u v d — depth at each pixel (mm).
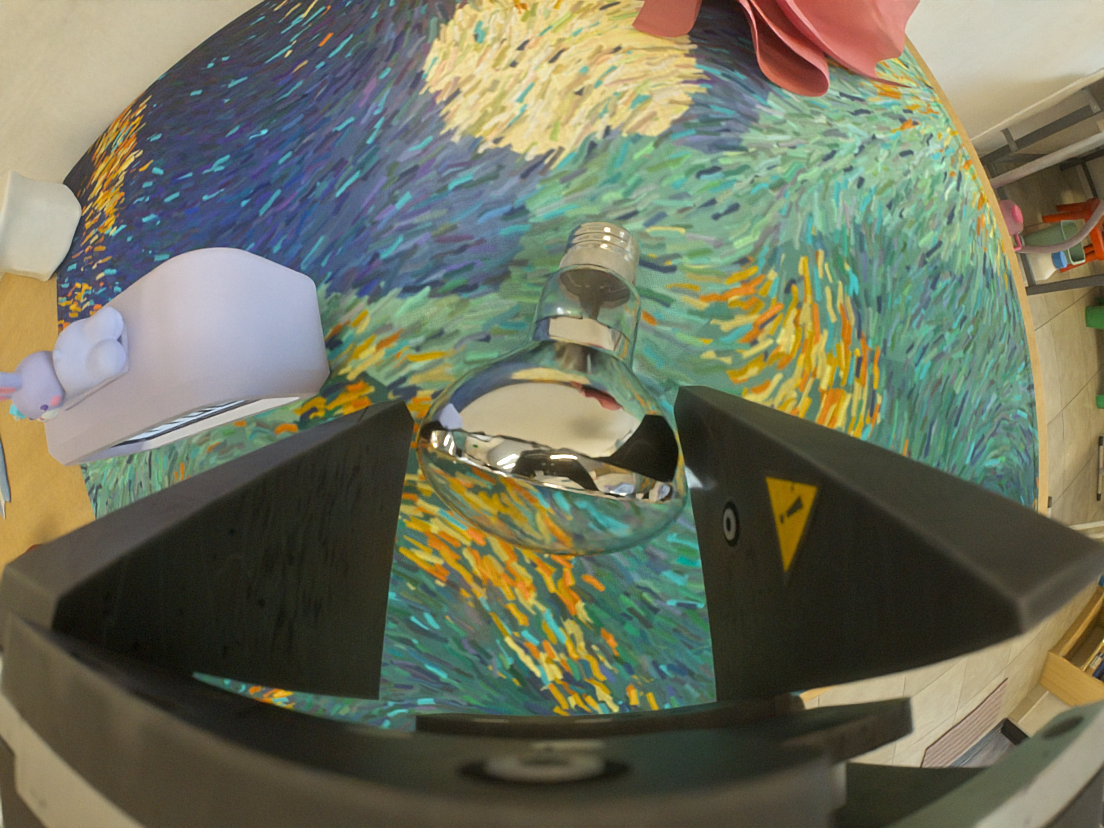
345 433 79
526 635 175
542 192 160
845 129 149
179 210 165
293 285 132
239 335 102
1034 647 1030
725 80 151
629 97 155
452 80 156
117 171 164
